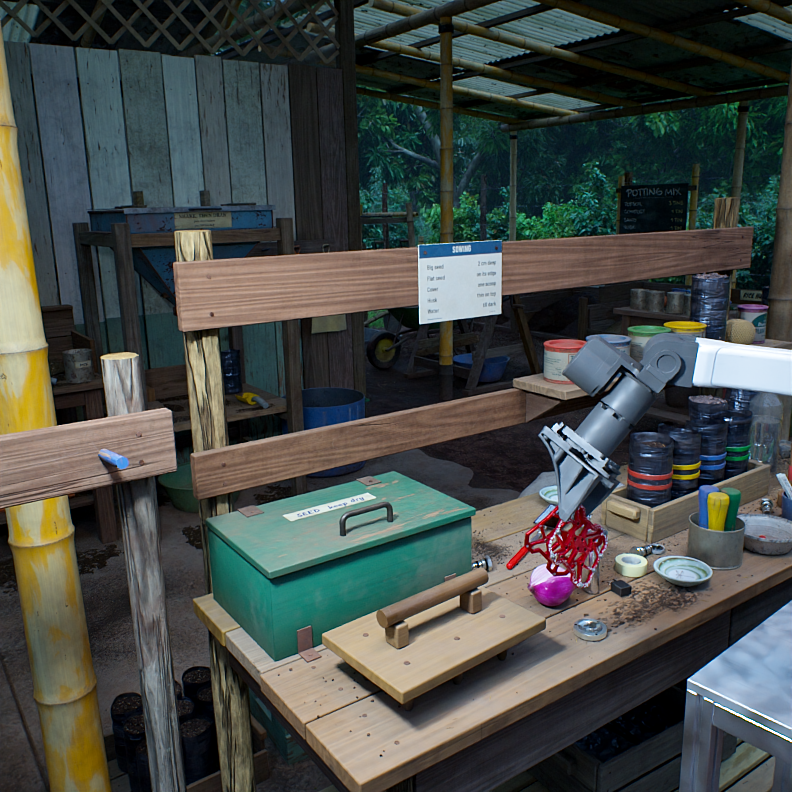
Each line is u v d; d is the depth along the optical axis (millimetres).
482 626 1097
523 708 1045
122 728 1978
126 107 3778
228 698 1424
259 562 1131
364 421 1460
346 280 1379
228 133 4089
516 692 1059
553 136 34316
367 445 1471
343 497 1374
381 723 1004
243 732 1453
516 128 9605
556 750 1160
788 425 2605
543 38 6437
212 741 2028
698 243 1940
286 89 4228
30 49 3502
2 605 2918
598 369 1037
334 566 1174
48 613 1309
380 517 1282
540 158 33197
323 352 4662
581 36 6287
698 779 1099
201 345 1274
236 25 4038
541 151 34099
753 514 1537
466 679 1092
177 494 3720
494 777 1089
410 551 1256
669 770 1566
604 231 10745
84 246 3666
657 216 8138
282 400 3858
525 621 1107
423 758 952
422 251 1459
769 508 1623
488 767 1078
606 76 7581
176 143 3945
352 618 1213
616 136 34673
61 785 1390
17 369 1212
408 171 35896
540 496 1763
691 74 7282
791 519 1547
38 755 2105
